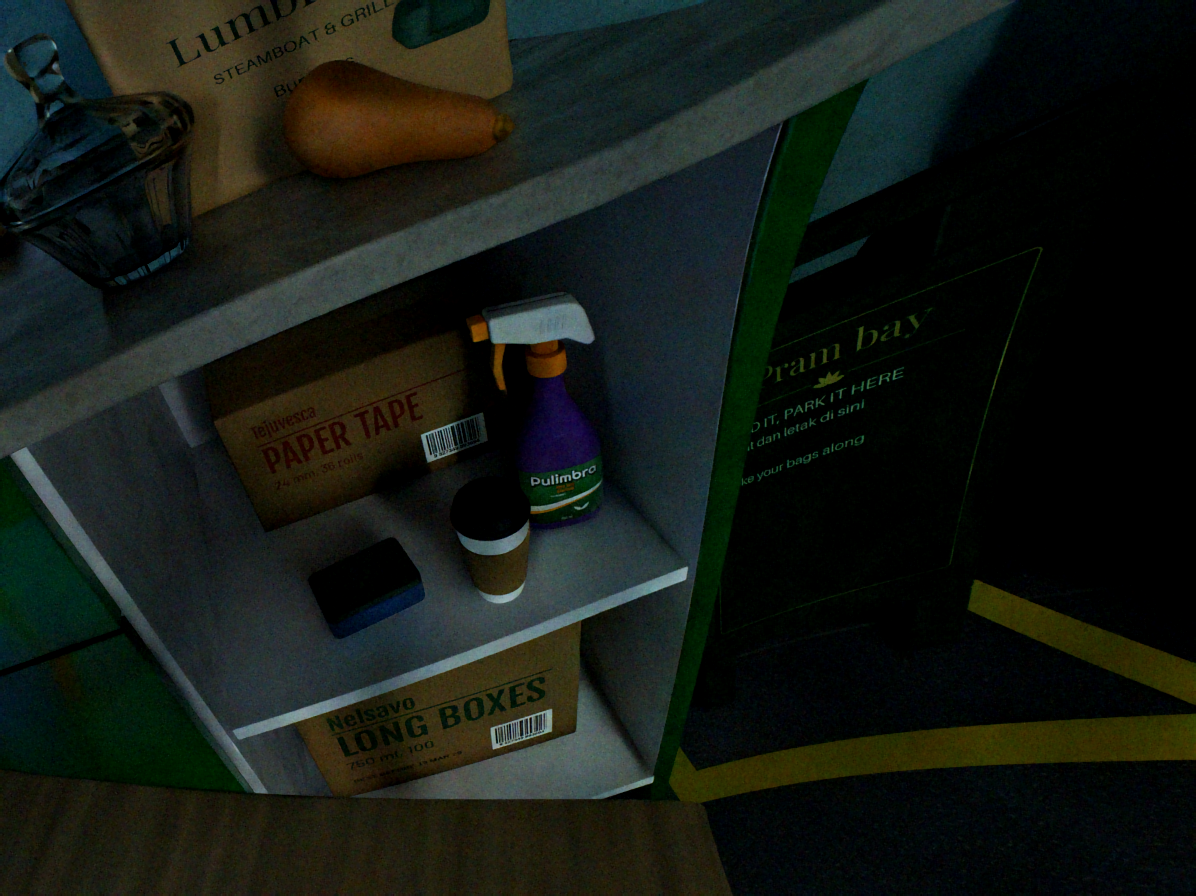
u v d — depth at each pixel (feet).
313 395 2.086
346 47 1.127
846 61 0.721
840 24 0.706
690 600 1.574
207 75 1.190
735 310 1.054
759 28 0.806
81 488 1.480
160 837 0.808
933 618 2.264
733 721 2.448
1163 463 2.513
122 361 1.012
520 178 0.823
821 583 2.211
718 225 1.019
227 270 1.049
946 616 2.257
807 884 2.031
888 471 1.997
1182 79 2.220
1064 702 2.127
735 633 2.335
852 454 1.973
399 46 1.115
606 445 1.786
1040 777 2.028
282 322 0.967
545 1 1.941
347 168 1.063
